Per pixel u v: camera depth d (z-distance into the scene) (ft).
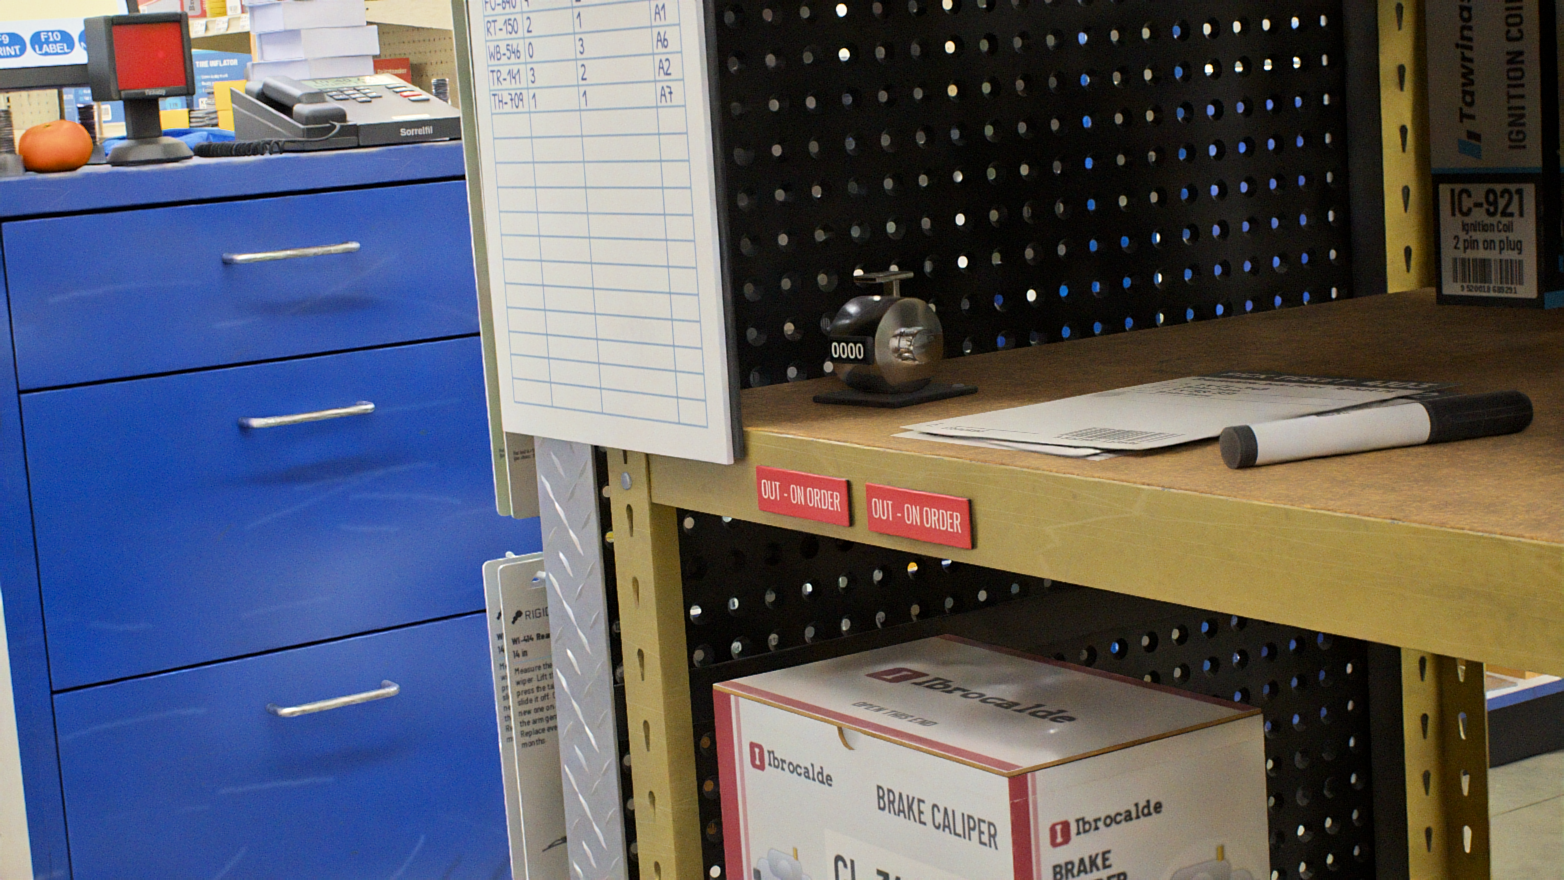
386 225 9.063
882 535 3.949
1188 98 5.534
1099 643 5.520
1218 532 3.338
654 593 4.520
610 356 4.471
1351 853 5.976
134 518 8.659
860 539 3.998
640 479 4.507
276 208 8.841
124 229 8.563
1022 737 4.025
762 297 4.997
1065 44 5.344
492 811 9.469
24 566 8.470
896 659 4.595
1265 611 3.286
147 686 8.729
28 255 8.400
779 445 4.148
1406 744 5.725
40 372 8.451
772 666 4.865
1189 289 5.577
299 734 9.038
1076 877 3.926
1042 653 5.438
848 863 4.229
